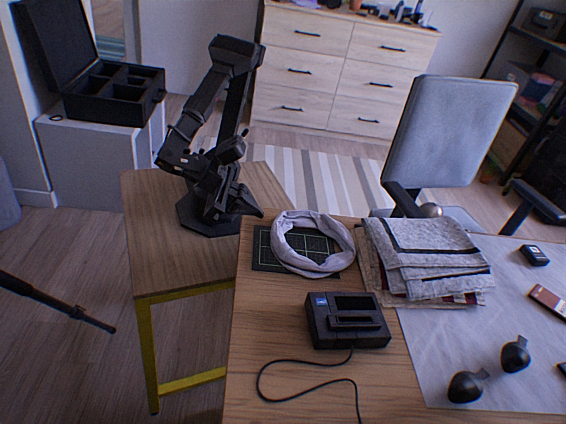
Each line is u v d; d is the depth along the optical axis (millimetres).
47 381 1166
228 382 533
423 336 652
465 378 545
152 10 2632
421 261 723
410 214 1072
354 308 633
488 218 2346
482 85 1220
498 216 2385
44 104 1594
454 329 676
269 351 582
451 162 1377
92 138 1560
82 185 1715
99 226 1731
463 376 550
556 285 820
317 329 588
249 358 567
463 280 720
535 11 2626
